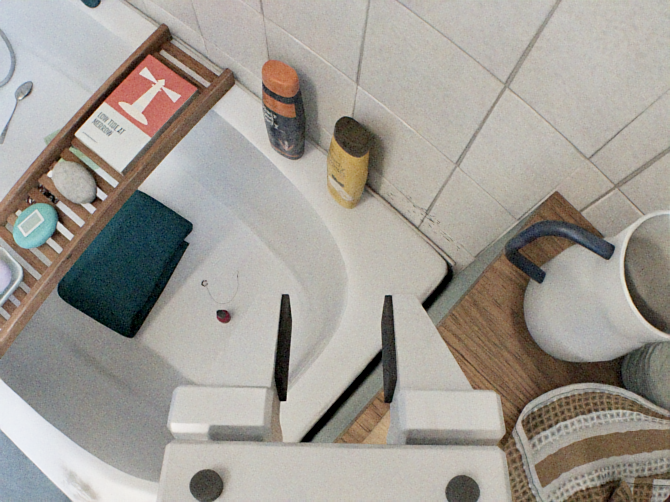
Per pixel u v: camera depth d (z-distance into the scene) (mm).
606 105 304
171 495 85
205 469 86
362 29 424
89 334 1150
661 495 411
